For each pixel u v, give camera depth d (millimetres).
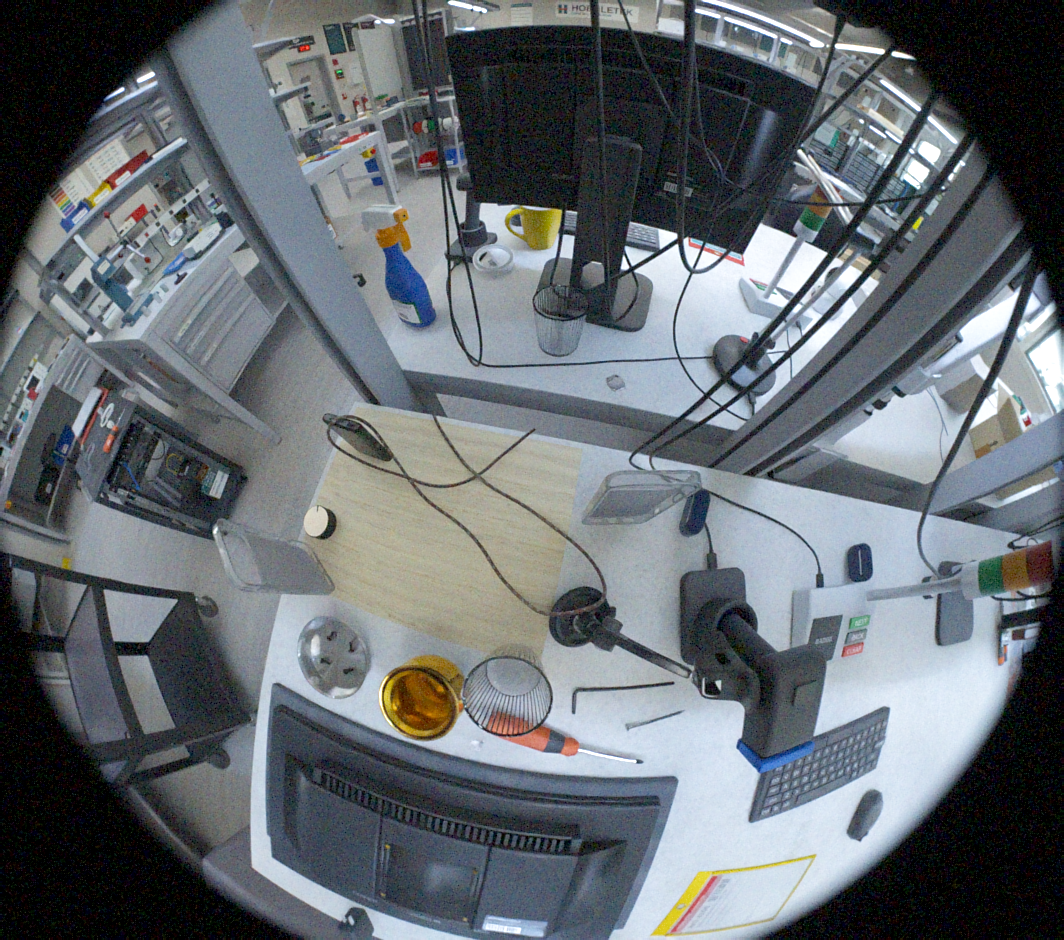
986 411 439
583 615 304
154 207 1494
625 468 407
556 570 354
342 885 109
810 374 261
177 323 685
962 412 433
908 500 401
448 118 2177
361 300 341
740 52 1035
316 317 315
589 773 246
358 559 360
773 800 181
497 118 302
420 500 393
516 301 545
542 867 147
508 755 260
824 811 151
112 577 959
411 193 2575
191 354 781
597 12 90
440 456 419
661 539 366
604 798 217
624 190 304
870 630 252
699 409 442
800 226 348
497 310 536
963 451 383
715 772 228
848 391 202
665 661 227
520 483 401
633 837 177
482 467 411
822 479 922
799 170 1511
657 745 256
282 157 158
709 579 323
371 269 1951
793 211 861
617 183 298
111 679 280
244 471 1303
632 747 258
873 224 1890
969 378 341
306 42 1818
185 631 768
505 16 2939
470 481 403
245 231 179
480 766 246
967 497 244
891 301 122
